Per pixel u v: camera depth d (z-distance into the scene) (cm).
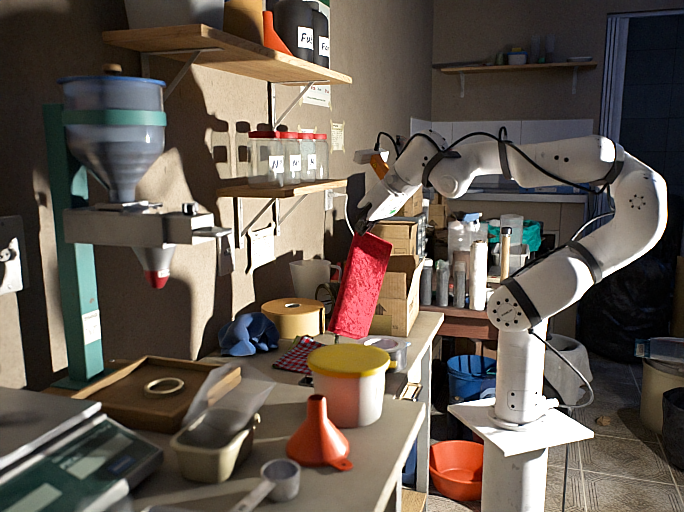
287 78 163.0
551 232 363.9
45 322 99.2
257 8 122.8
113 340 115.5
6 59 89.3
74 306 94.9
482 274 182.9
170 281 132.5
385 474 72.9
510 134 408.1
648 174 105.4
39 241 97.1
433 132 121.0
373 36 274.3
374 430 84.2
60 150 90.2
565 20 385.1
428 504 209.2
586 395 299.6
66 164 90.3
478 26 402.7
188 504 67.0
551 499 211.8
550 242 412.6
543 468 123.7
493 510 126.2
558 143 109.4
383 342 142.7
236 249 160.7
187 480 71.8
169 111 128.7
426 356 180.3
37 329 97.7
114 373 98.3
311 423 76.6
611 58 381.3
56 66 98.4
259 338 147.7
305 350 146.8
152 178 124.3
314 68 148.7
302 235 205.2
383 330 159.9
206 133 143.2
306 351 146.1
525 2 390.7
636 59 528.2
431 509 206.3
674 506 207.3
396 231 218.8
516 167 112.4
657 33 519.4
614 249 106.8
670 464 234.5
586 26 381.8
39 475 63.0
